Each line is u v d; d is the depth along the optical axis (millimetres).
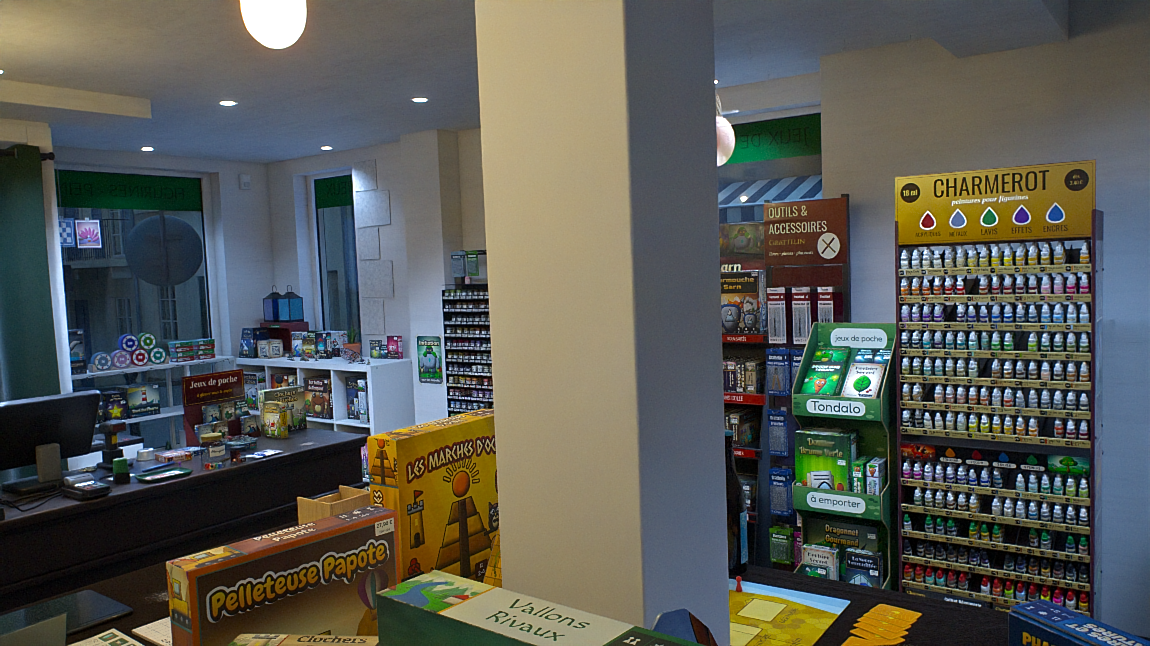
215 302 6282
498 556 1421
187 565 912
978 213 2841
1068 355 2721
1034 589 2838
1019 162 3294
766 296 3765
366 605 1057
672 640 617
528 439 983
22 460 3035
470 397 5134
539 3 924
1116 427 3181
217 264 6271
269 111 4450
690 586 990
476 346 5072
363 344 6019
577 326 930
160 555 3077
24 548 2694
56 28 2865
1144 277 3093
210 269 6248
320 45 3207
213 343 6057
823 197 3744
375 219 5834
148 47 3142
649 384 911
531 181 950
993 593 2910
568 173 920
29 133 3978
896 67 3525
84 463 4246
